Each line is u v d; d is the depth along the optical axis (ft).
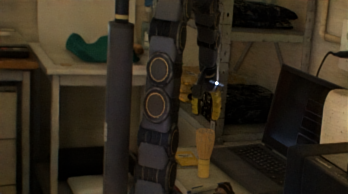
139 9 10.825
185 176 5.191
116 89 3.732
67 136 10.671
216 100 4.900
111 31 3.671
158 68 3.571
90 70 8.594
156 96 3.583
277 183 5.130
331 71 6.288
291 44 6.973
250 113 6.593
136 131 11.329
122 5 3.664
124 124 3.804
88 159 10.059
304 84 5.726
